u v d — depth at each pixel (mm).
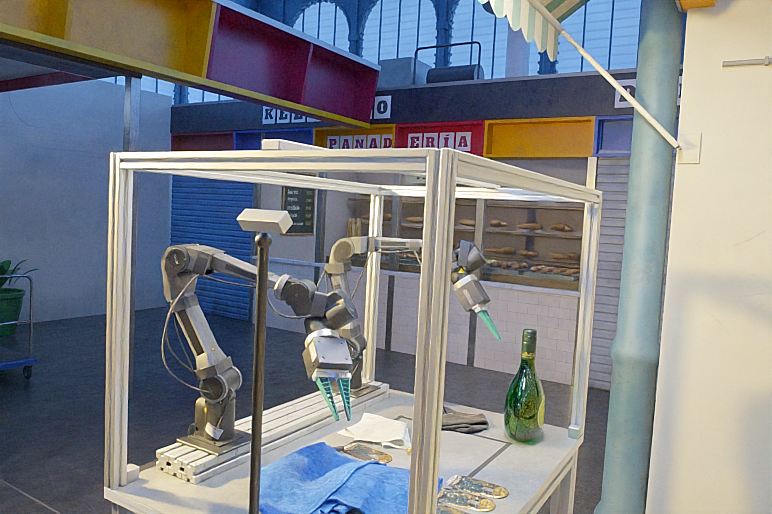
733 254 2290
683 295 2387
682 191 2379
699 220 2349
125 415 1154
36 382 4710
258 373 982
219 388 1264
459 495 1197
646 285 2435
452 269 1620
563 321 5507
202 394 1273
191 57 4632
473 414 1696
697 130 2343
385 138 6613
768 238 2227
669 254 2411
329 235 8875
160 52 4478
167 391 4679
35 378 4812
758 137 2234
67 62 3897
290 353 6135
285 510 1088
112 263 1126
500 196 1673
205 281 8093
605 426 4399
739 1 2253
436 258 771
